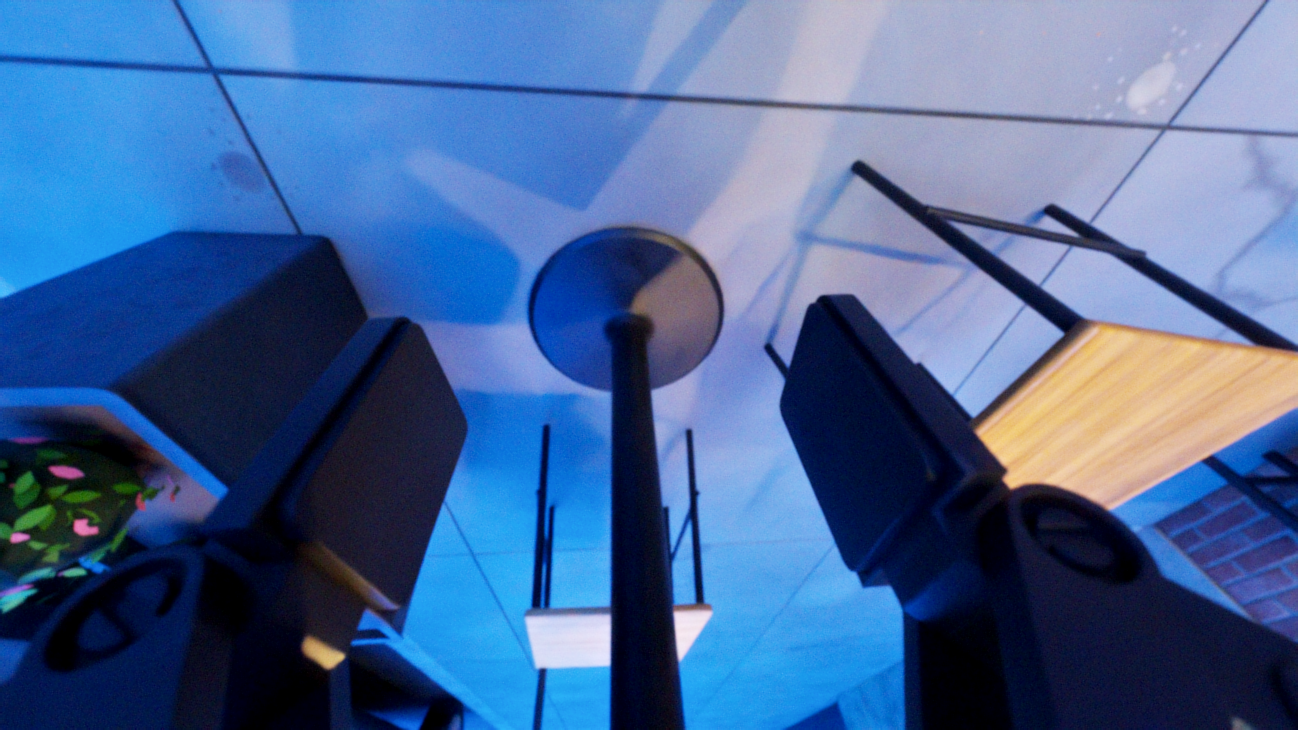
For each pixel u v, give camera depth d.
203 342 0.474
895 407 0.051
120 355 0.422
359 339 0.062
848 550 0.064
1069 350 0.378
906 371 0.055
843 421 0.063
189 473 0.466
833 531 0.068
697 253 0.763
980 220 0.559
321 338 0.676
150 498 0.470
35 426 0.457
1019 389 0.415
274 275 0.585
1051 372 0.393
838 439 0.065
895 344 0.059
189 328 0.466
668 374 0.952
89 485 0.434
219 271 0.577
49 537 0.407
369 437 0.055
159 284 0.539
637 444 0.574
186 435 0.451
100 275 0.550
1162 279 0.582
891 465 0.052
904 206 0.582
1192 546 1.681
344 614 0.051
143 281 0.543
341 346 0.727
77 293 0.511
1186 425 0.471
